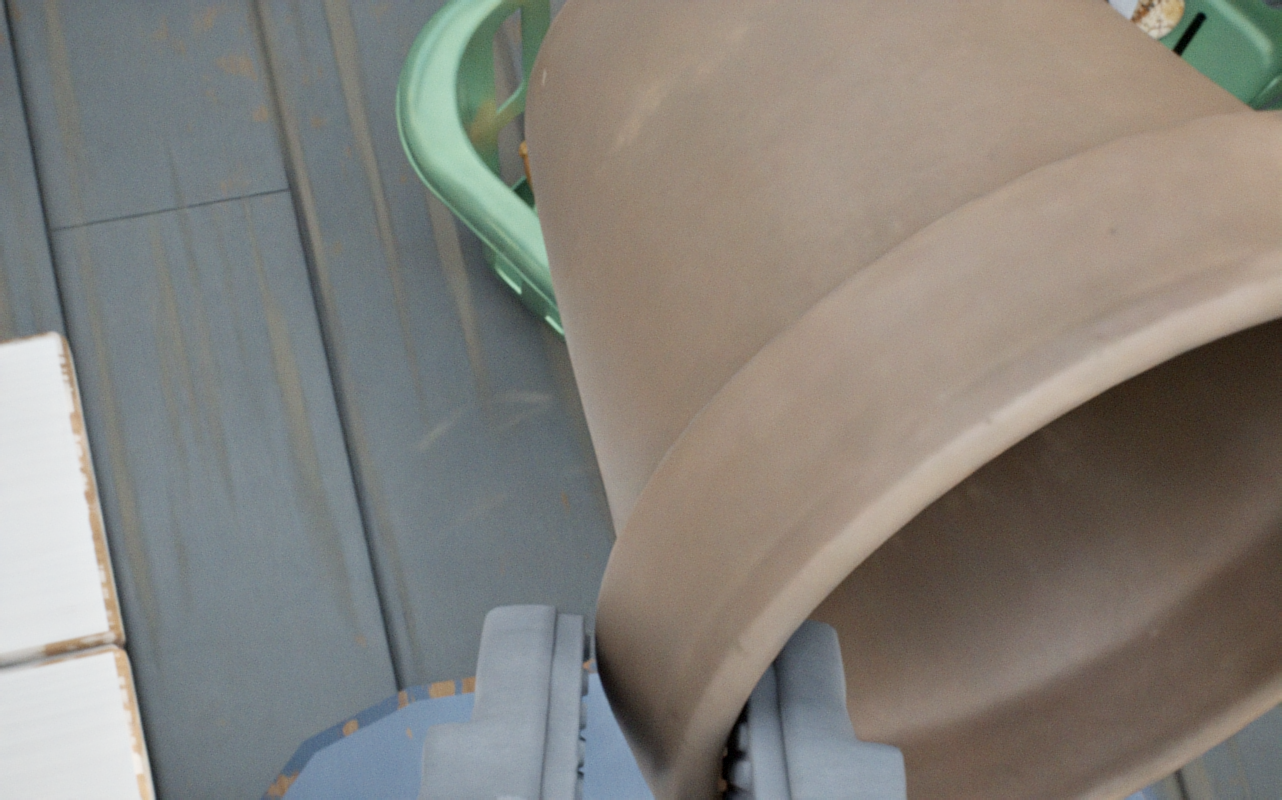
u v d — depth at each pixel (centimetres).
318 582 134.8
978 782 30.8
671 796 25.0
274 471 136.3
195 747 131.2
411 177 142.6
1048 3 26.5
